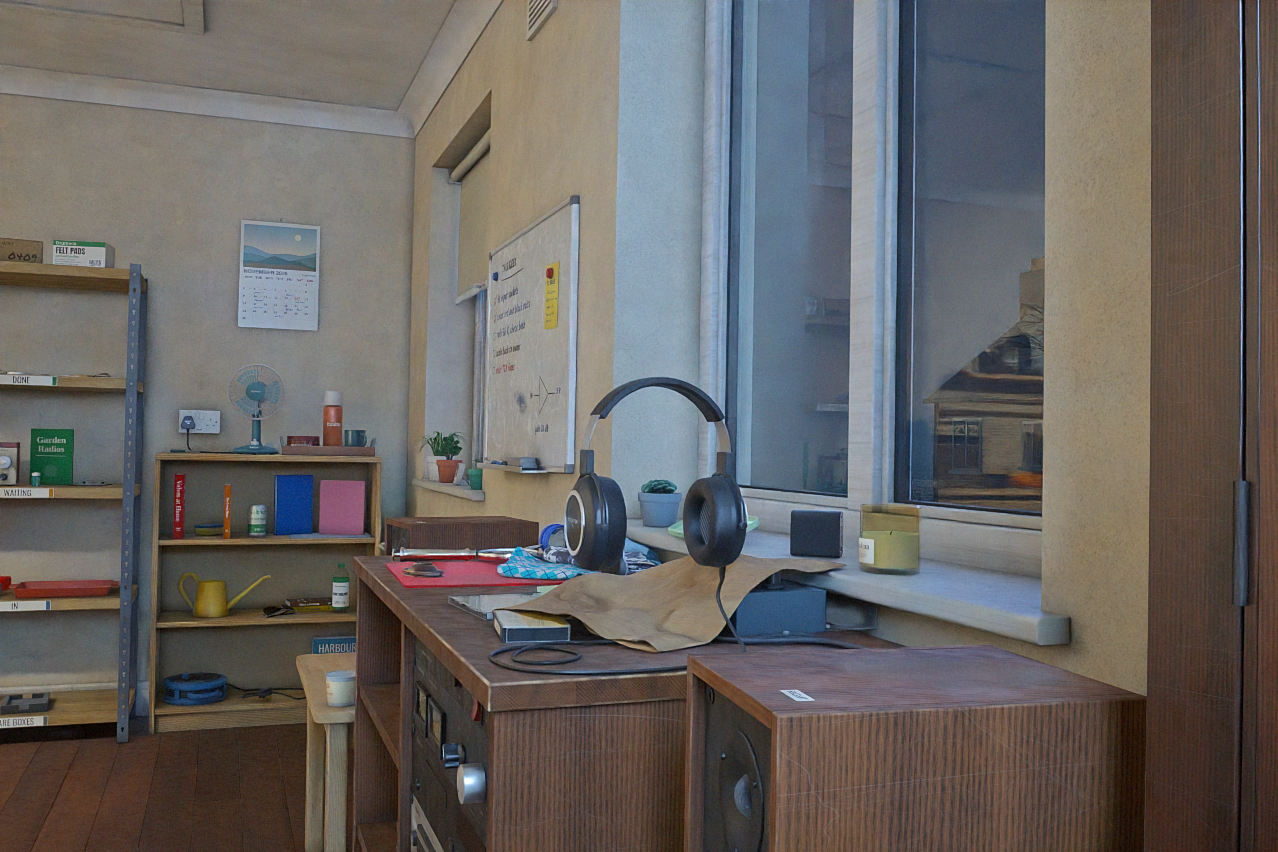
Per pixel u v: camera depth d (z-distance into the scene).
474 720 1.039
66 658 4.040
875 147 1.609
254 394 4.060
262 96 4.246
